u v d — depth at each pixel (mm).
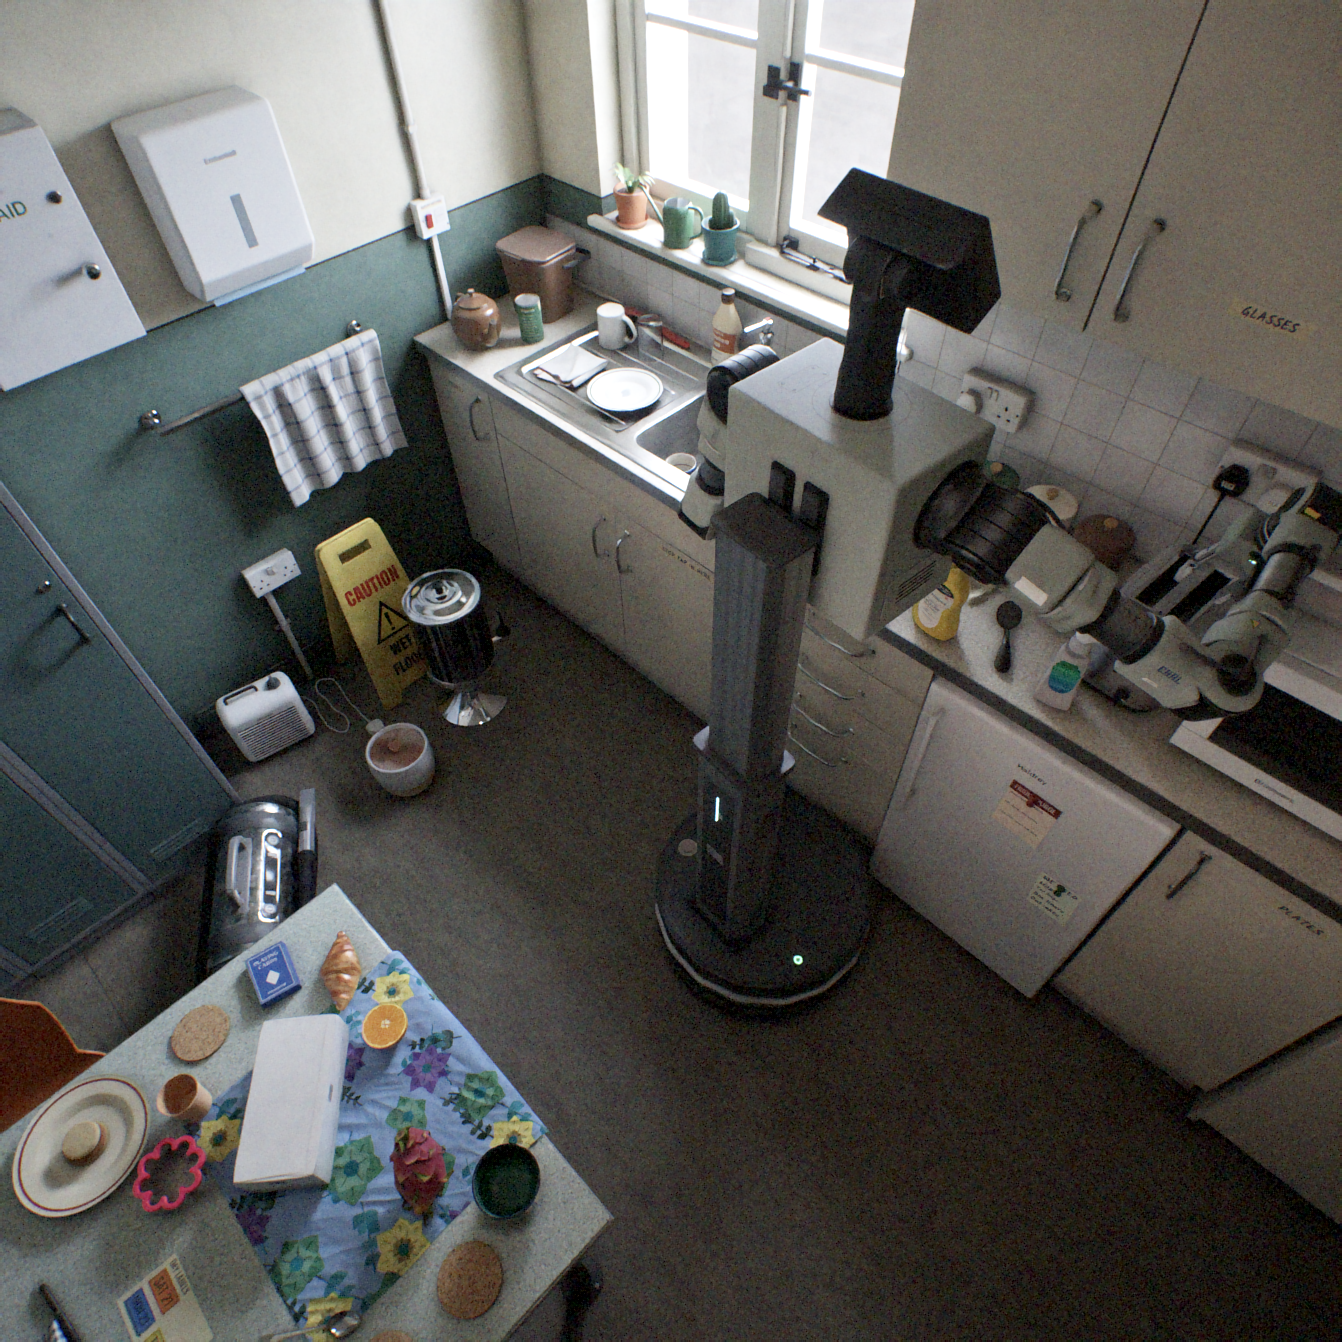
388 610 2642
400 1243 1233
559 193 2478
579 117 2257
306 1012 1444
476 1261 1213
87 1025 2181
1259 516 1267
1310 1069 1585
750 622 1210
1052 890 1806
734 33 1932
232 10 1770
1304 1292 1769
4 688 1771
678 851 2150
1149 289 1246
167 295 1971
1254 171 1085
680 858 2138
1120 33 1102
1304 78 1004
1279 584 1122
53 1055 1620
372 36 1978
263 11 1807
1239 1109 1796
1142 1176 1907
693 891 2074
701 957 1979
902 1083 2041
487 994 2202
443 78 2141
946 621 1651
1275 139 1053
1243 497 1565
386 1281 1205
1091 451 1761
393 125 2118
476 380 2347
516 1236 1235
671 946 2083
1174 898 1610
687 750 2656
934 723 1713
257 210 1886
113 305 1792
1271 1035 1631
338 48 1943
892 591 1169
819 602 1239
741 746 1439
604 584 2543
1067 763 1584
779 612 1171
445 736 2716
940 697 1715
